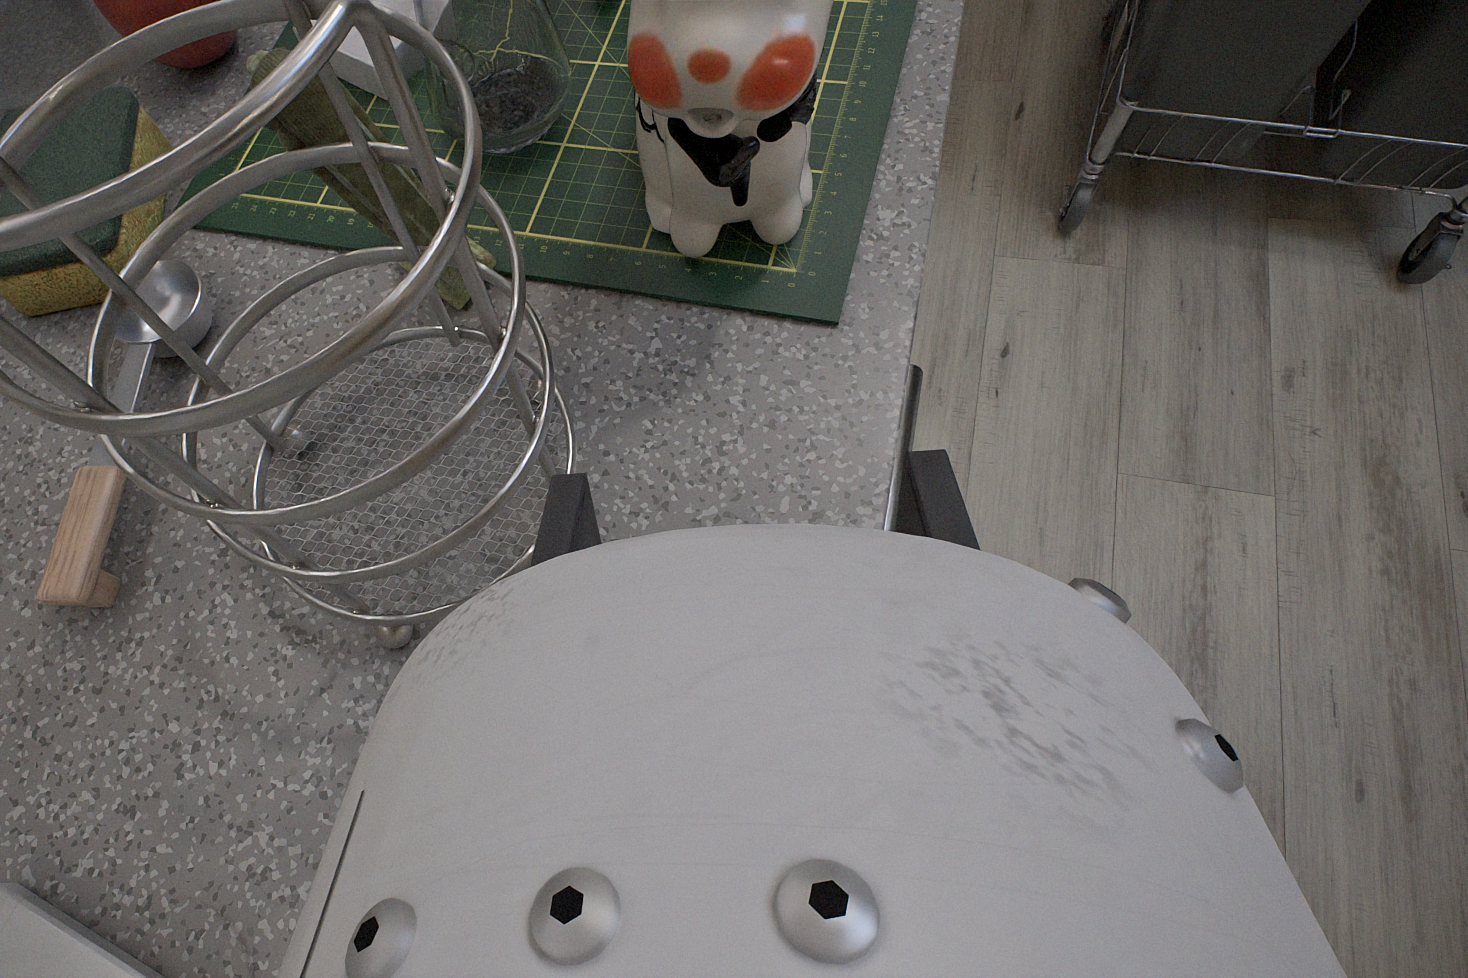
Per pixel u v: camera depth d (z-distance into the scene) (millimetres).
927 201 304
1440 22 972
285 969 55
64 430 326
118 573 296
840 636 52
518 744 53
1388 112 1071
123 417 141
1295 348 1204
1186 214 1320
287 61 108
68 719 276
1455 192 1262
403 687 68
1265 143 1349
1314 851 962
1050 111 1443
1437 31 979
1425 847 947
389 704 69
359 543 285
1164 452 1174
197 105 392
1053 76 1473
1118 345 1250
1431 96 1034
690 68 214
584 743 51
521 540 276
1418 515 1088
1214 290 1261
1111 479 1171
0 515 314
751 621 54
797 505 265
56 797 266
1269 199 1307
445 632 70
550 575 66
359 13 114
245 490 301
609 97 347
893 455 267
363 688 264
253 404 141
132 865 253
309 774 256
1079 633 56
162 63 409
